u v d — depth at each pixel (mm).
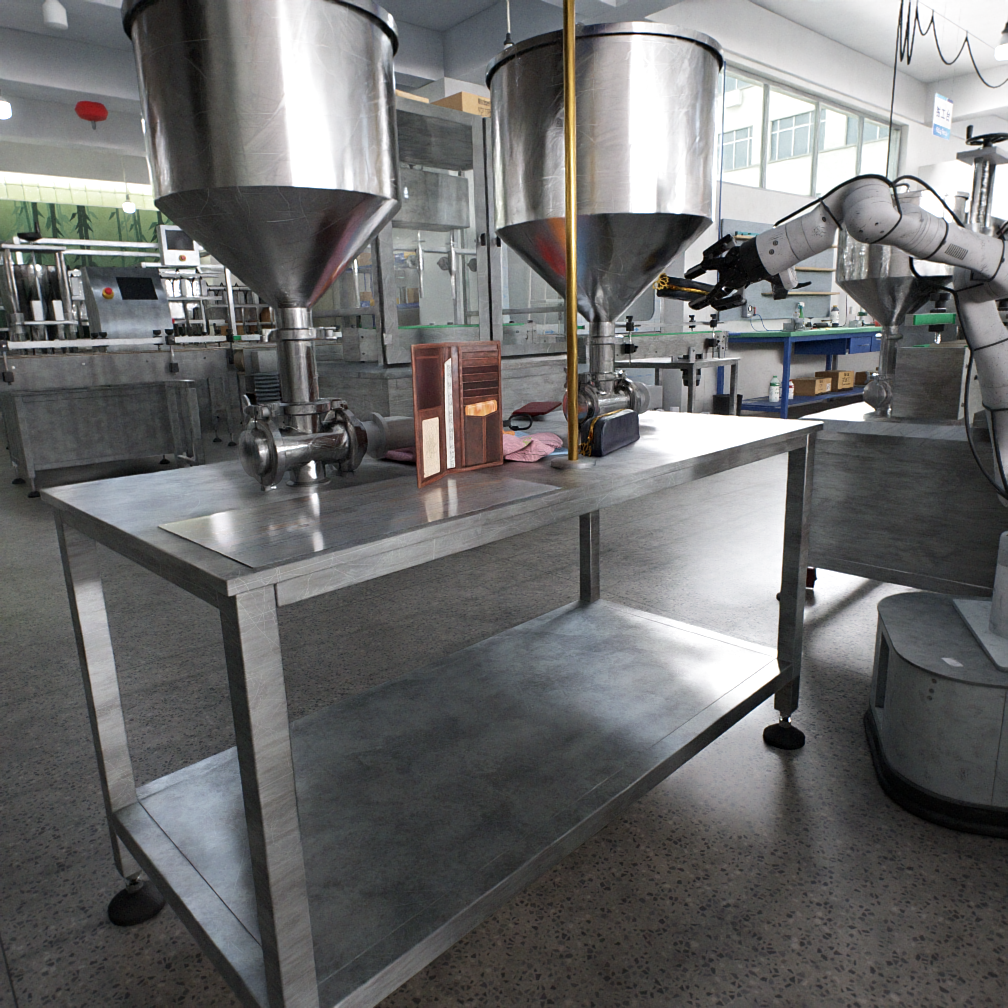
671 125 1201
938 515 2119
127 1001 1065
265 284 953
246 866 1042
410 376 3076
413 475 1088
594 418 1208
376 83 890
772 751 1629
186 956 1139
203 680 2056
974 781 1331
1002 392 1334
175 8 797
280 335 980
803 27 6937
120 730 1164
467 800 1172
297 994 781
